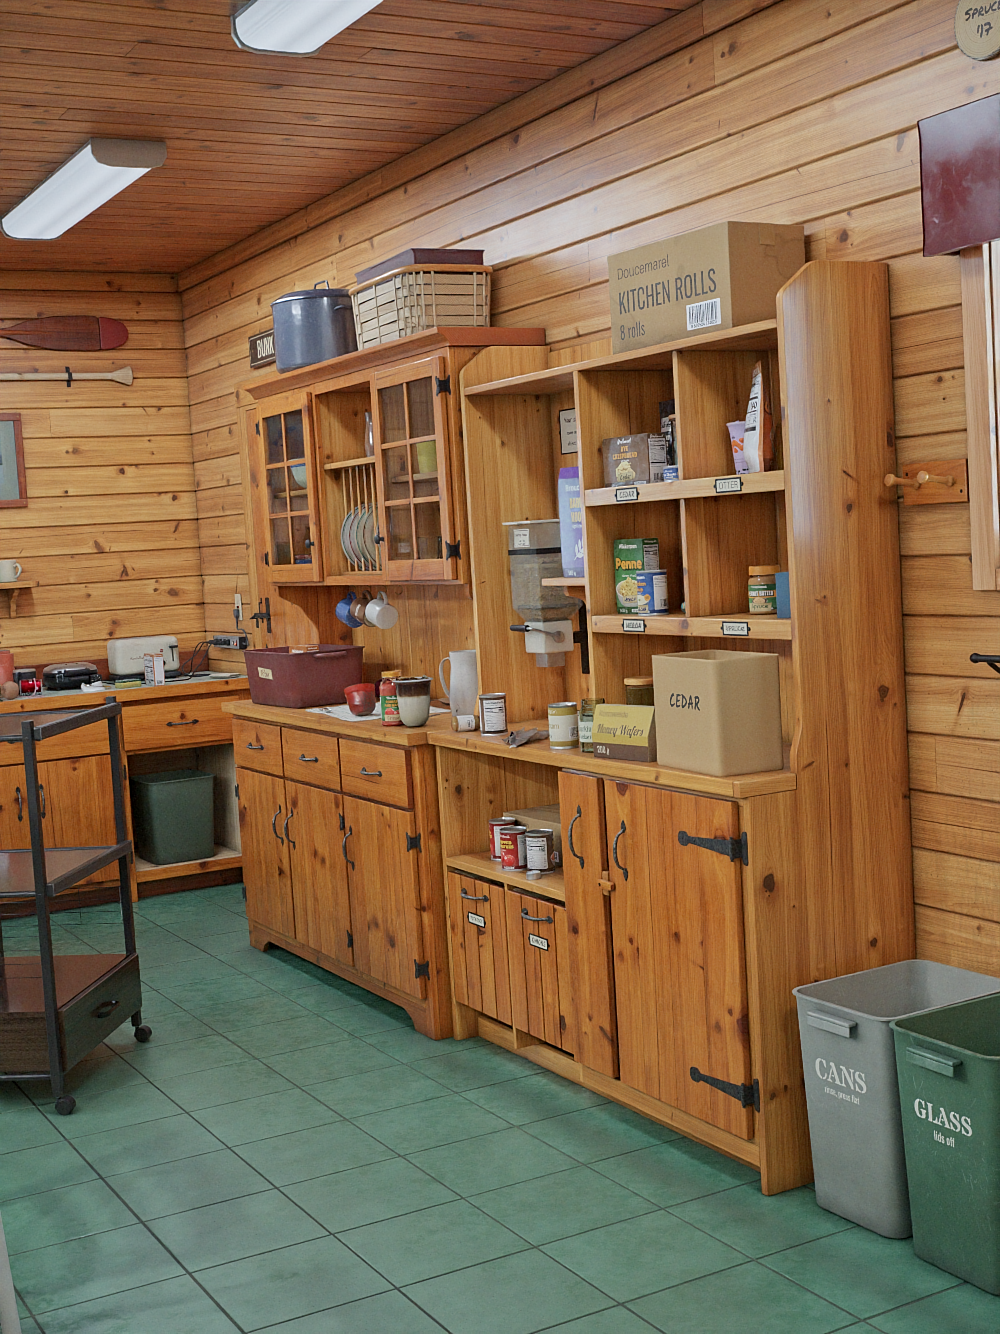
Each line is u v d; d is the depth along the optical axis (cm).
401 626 588.9
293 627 675.7
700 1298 311.7
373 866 504.7
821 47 375.8
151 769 764.5
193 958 598.6
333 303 565.8
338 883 529.7
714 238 375.0
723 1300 310.3
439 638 564.0
